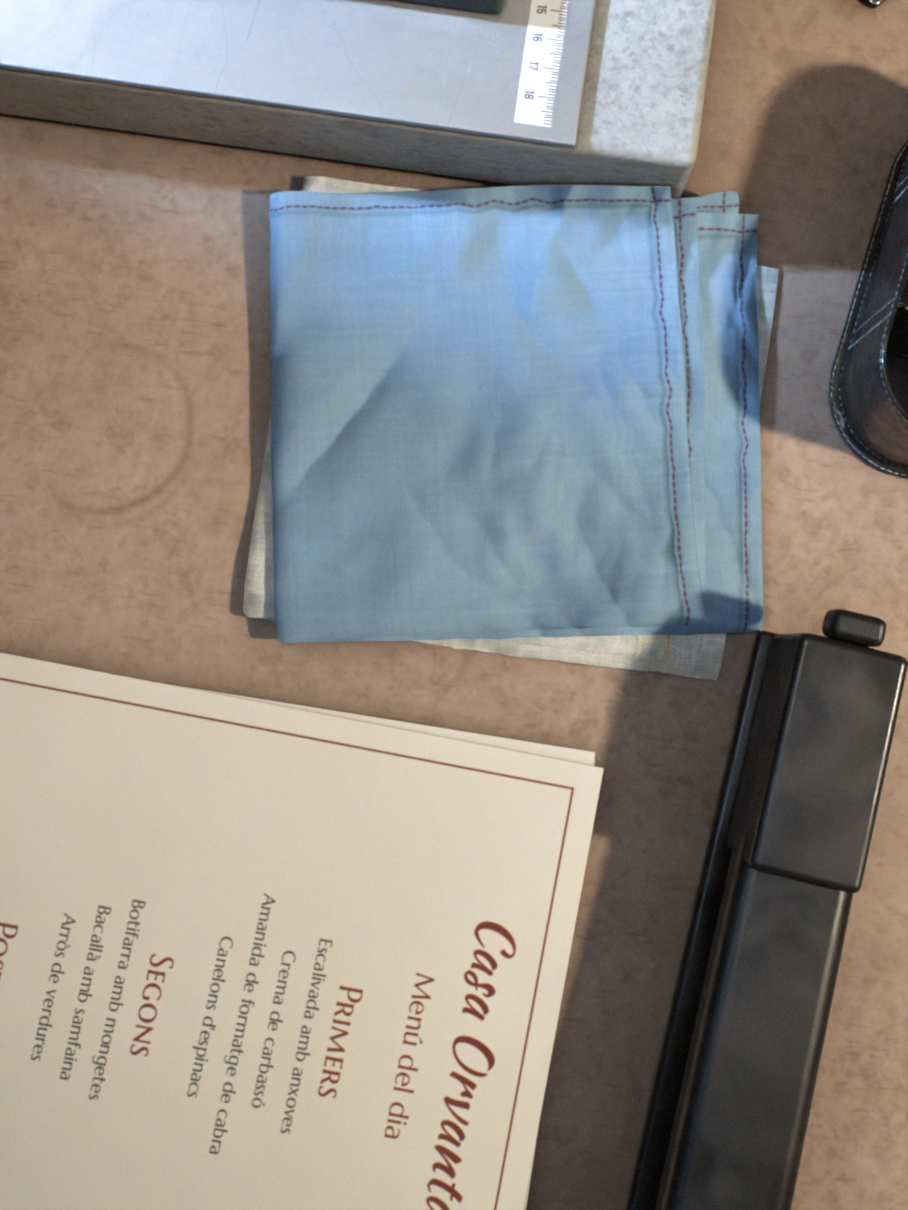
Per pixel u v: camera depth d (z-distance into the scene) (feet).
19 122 1.563
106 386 1.526
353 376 1.505
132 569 1.501
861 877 1.324
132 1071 1.413
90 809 1.445
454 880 1.444
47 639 1.490
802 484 1.529
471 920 1.439
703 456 1.505
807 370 1.545
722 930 1.349
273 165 1.563
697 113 1.411
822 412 1.540
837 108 1.585
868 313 1.489
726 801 1.460
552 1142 1.435
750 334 1.531
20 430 1.518
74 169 1.557
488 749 1.461
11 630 1.490
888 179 1.569
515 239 1.528
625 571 1.483
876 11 1.602
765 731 1.394
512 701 1.492
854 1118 1.444
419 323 1.514
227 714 1.461
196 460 1.518
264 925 1.434
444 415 1.497
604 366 1.497
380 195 1.531
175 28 1.399
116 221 1.551
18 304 1.536
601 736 1.489
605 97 1.409
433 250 1.525
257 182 1.560
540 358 1.505
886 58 1.594
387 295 1.517
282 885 1.440
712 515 1.504
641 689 1.496
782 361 1.546
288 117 1.423
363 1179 1.404
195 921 1.433
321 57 1.398
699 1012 1.347
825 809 1.329
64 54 1.393
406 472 1.483
